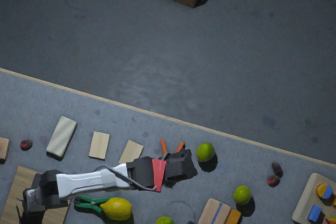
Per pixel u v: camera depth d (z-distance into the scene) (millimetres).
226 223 1762
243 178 1808
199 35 2840
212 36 2836
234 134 2727
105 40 2852
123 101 2781
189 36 2840
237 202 1750
